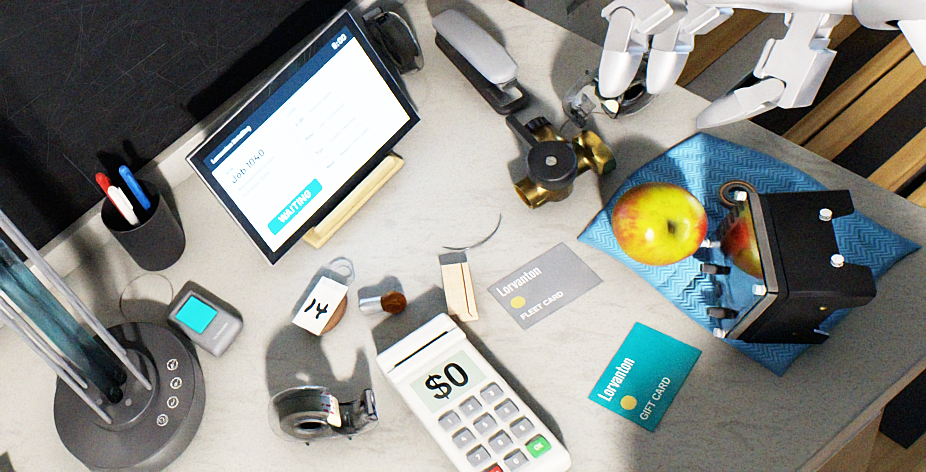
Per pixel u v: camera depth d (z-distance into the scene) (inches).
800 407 30.01
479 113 41.97
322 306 38.64
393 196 41.17
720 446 30.27
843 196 30.12
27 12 38.54
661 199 33.18
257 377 38.53
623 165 37.60
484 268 37.35
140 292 43.65
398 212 40.56
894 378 29.46
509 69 40.01
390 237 39.97
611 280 34.98
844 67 65.99
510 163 39.77
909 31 19.68
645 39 24.25
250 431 37.21
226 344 39.62
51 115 41.70
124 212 41.46
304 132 40.44
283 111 39.99
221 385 38.98
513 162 39.74
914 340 29.85
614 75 24.15
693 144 36.83
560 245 36.59
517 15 44.49
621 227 33.85
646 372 32.50
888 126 62.26
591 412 32.48
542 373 33.95
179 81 44.26
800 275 29.27
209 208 45.02
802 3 20.98
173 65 43.61
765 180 34.83
